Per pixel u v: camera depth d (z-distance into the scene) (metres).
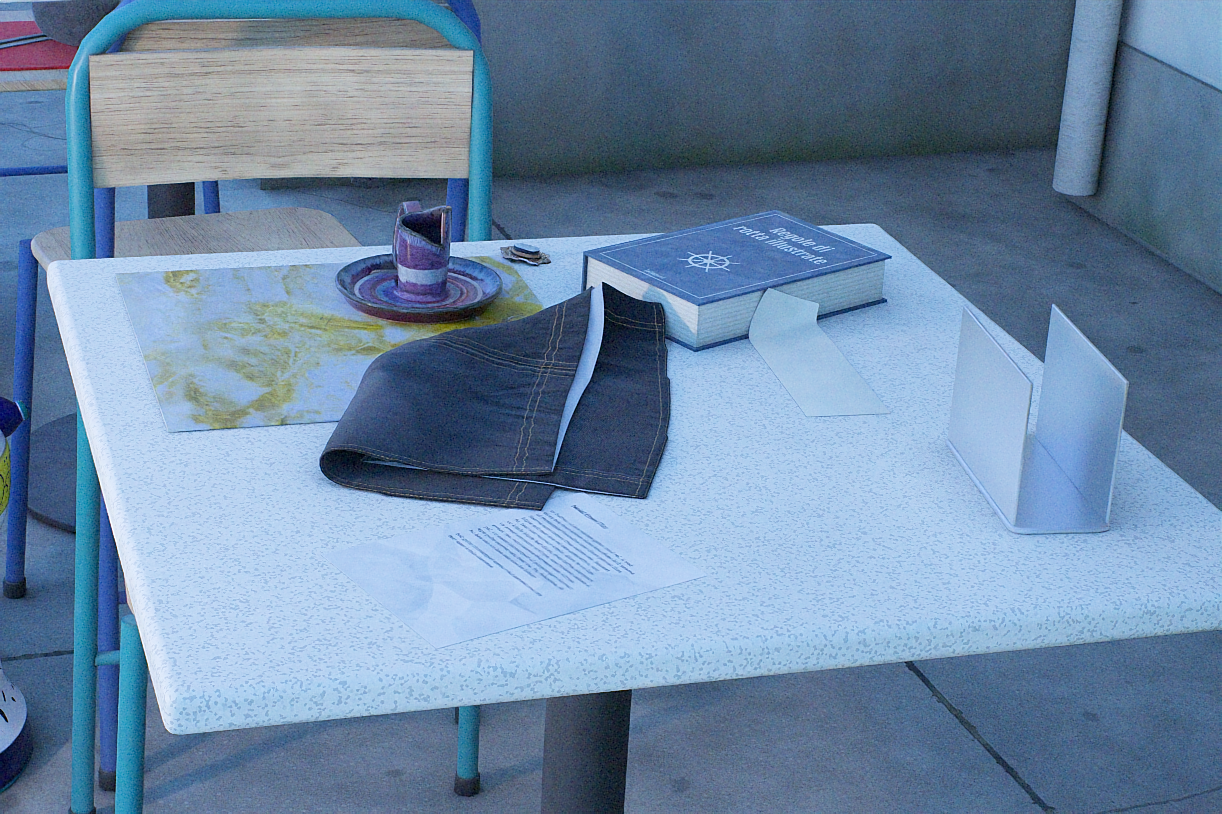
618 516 1.457
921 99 4.731
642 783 2.592
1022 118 4.824
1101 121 4.372
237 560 1.378
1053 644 1.386
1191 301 4.079
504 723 2.691
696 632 1.329
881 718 2.746
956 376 1.564
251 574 1.363
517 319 1.743
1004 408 1.476
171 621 1.308
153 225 2.759
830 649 1.342
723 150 4.628
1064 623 1.381
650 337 1.716
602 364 1.668
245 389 1.599
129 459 1.494
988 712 2.772
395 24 2.356
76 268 1.796
